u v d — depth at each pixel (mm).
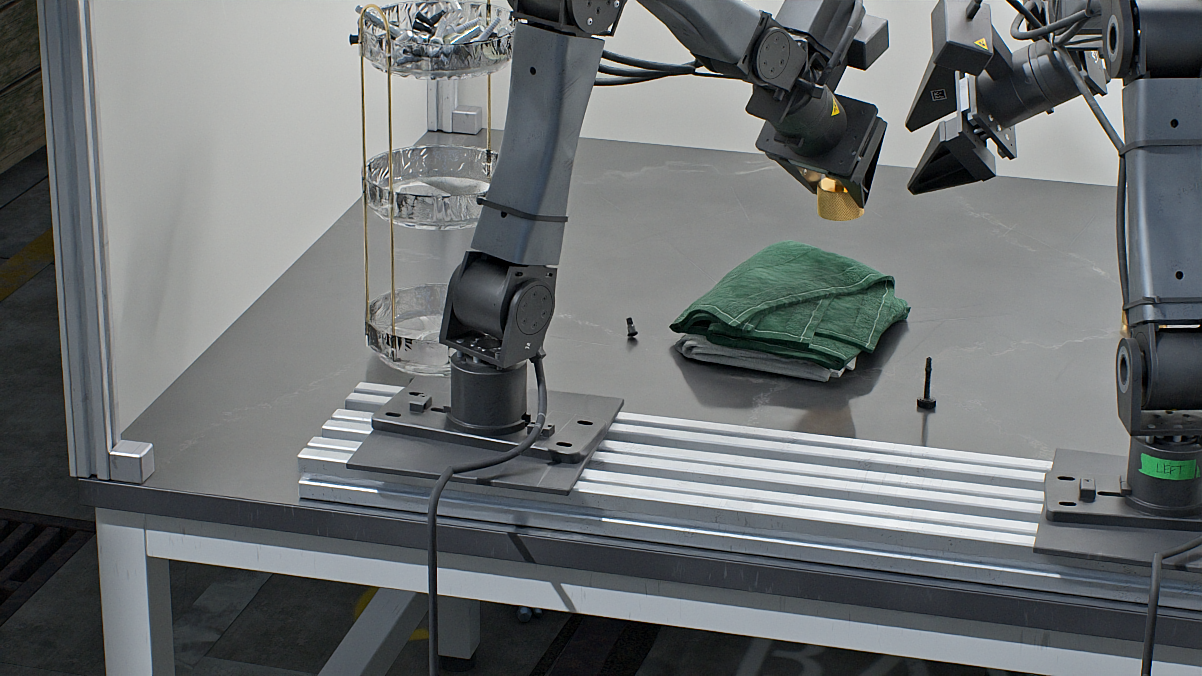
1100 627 2099
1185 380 2087
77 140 2162
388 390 2361
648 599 2201
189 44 2425
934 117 2572
